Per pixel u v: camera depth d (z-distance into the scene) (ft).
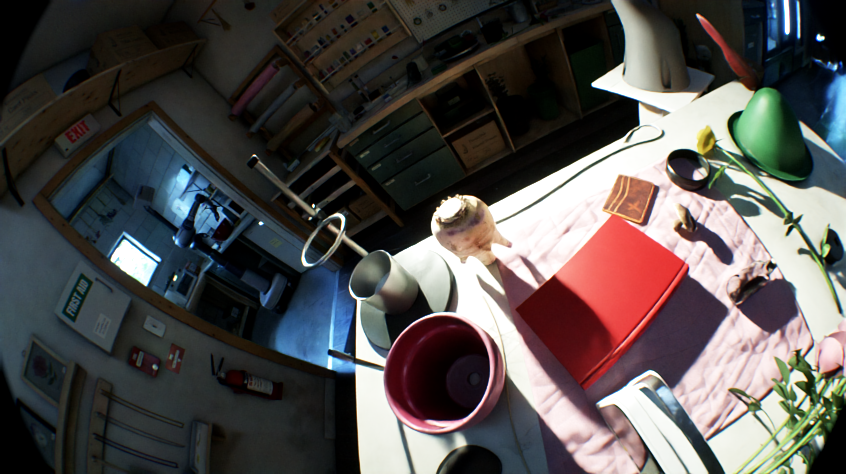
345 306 6.390
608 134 4.938
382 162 5.604
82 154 1.411
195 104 4.236
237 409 2.841
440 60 4.473
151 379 1.822
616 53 3.958
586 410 0.759
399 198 6.408
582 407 0.776
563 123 5.446
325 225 1.360
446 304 1.406
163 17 2.711
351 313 6.101
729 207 0.741
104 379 1.111
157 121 3.180
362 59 5.470
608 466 0.560
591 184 1.361
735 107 0.855
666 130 1.202
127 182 5.745
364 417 1.246
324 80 5.313
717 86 3.011
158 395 1.795
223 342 3.290
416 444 1.017
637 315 0.767
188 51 3.497
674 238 0.902
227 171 4.782
